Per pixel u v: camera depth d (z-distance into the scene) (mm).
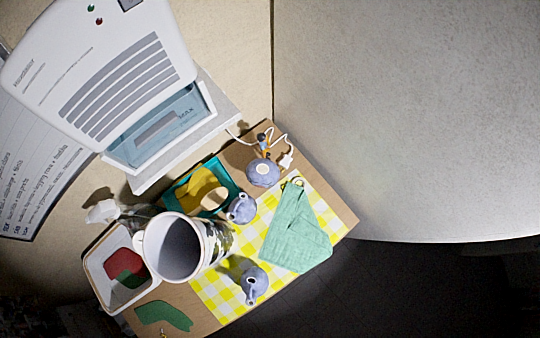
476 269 1151
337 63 282
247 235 535
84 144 128
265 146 523
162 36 115
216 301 464
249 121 628
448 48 123
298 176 595
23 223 156
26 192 151
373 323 1095
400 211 378
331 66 298
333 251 1316
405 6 130
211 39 293
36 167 159
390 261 1273
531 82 53
